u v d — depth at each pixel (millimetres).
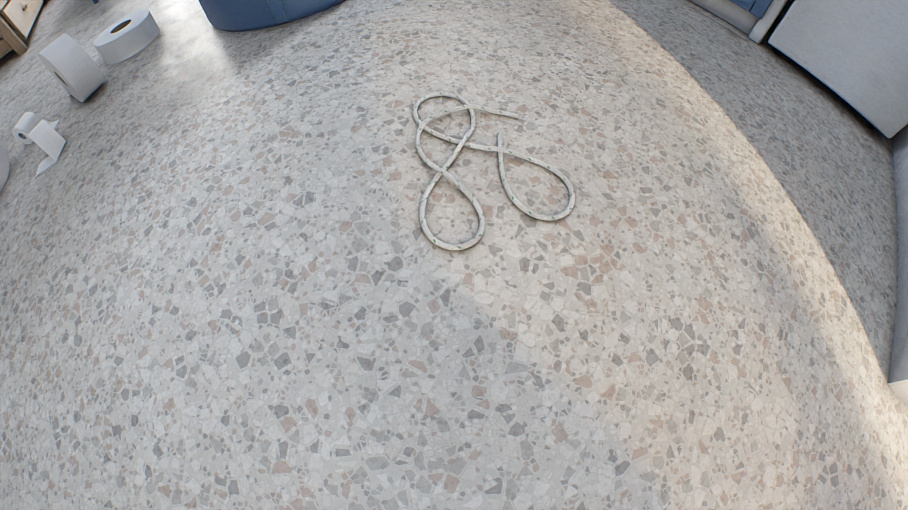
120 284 462
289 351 424
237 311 447
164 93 703
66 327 421
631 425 378
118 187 561
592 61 723
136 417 368
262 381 404
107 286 460
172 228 512
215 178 560
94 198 551
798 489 309
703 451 353
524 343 431
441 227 509
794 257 485
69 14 1255
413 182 547
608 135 604
